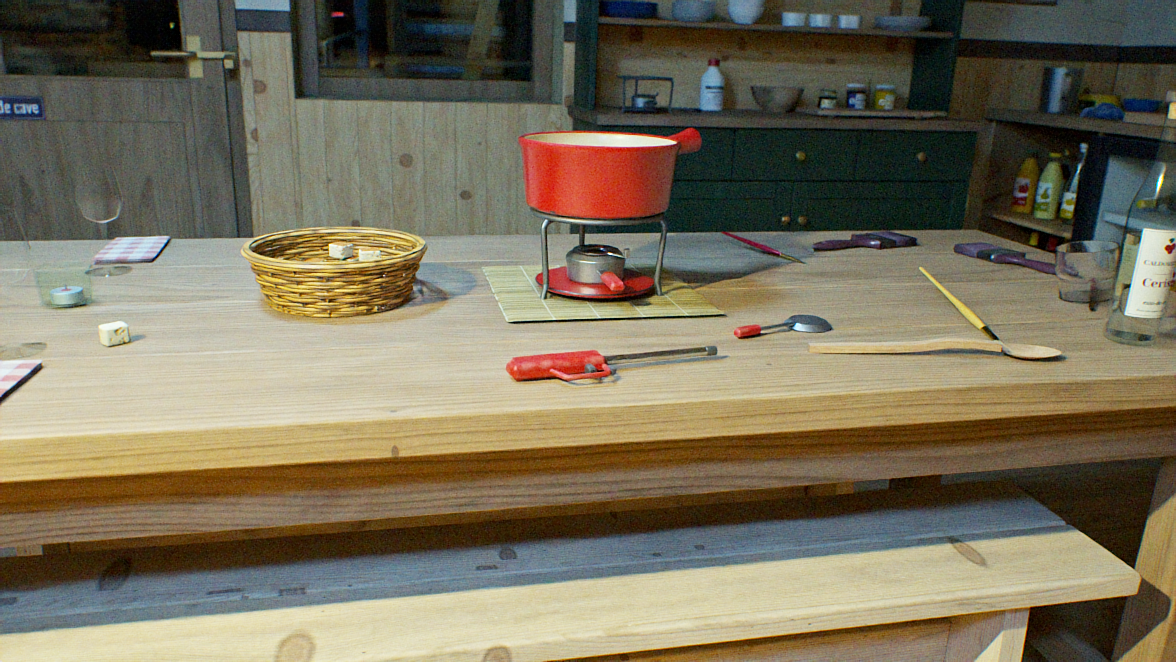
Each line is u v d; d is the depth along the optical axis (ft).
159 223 10.038
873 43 11.383
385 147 10.521
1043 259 5.310
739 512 4.244
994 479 8.001
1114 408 3.350
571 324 3.729
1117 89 12.320
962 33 11.661
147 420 2.651
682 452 3.317
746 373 3.216
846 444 3.467
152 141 9.766
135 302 3.835
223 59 9.745
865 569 3.800
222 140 9.931
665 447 3.295
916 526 4.167
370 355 3.274
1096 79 12.296
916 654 4.243
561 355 3.117
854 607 3.551
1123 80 12.213
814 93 11.415
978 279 4.754
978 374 3.285
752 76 11.171
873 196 10.417
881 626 4.175
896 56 11.504
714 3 10.273
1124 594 3.836
